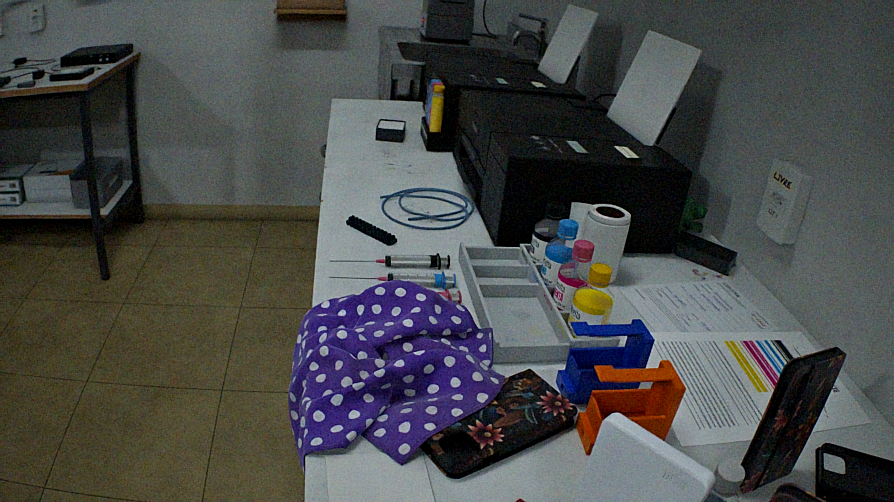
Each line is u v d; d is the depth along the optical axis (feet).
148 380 5.539
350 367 2.026
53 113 7.578
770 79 2.941
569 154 2.982
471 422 1.896
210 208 8.721
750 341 2.539
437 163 4.130
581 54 5.683
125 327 6.224
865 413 2.101
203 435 5.035
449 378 2.062
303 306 7.057
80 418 4.881
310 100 8.248
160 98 7.838
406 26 7.961
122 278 7.085
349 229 3.130
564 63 4.767
